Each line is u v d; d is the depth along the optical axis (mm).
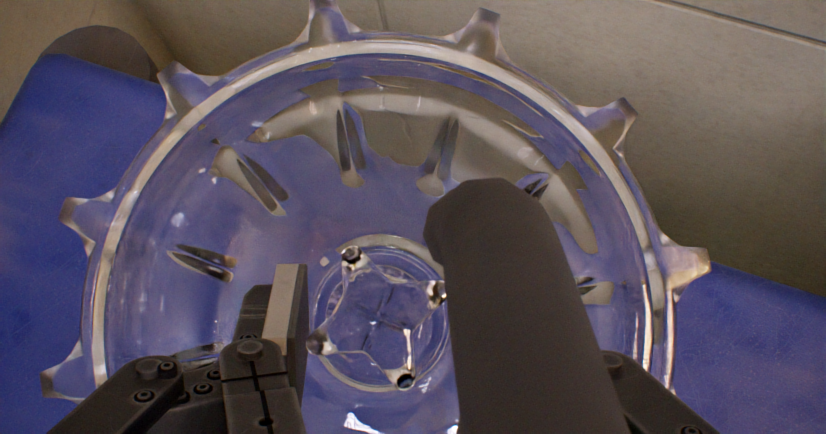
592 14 641
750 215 840
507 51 729
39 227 475
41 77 503
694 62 649
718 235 906
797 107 654
